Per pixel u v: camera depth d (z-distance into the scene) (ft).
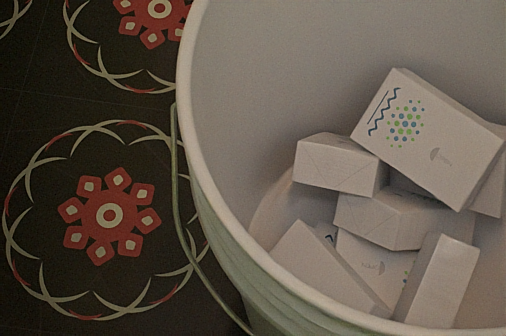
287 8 2.306
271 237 2.941
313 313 1.758
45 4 3.281
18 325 2.819
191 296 2.876
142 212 2.981
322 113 2.888
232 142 2.439
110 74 3.178
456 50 2.635
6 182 3.005
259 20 2.235
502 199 2.682
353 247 2.703
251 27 2.218
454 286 2.448
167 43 3.236
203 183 1.740
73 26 3.249
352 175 2.623
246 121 2.503
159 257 2.923
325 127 2.977
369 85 2.833
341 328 1.749
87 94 3.144
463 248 2.460
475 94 2.770
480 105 2.800
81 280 2.883
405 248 2.623
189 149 1.767
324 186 2.638
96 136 3.082
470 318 2.860
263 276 1.784
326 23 2.475
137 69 3.190
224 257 1.990
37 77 3.163
